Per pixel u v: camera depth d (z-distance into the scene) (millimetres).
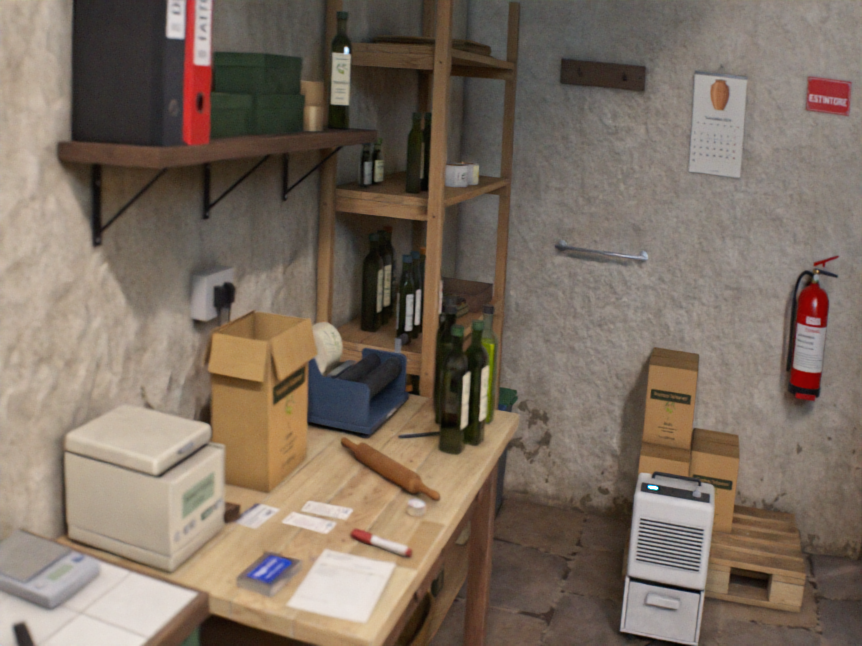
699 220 4053
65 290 1670
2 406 1520
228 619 1626
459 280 3624
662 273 4137
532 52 4184
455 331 2242
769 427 4074
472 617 2621
